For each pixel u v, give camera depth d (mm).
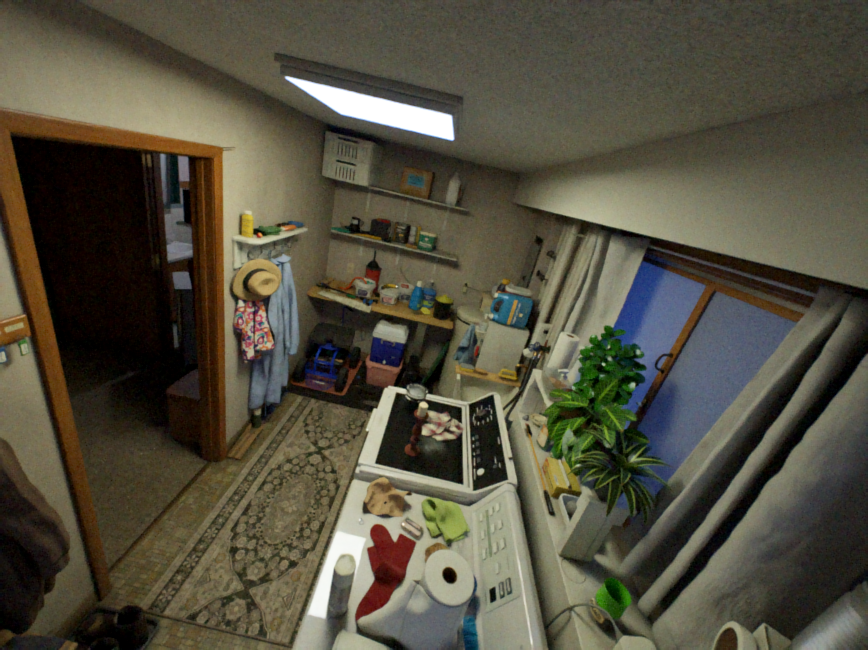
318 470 2542
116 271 3001
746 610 776
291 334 2710
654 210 966
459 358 2833
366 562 1174
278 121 2157
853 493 641
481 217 3422
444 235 3519
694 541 908
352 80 1060
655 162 1018
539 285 2999
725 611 811
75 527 1394
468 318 3371
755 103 628
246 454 2539
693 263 1306
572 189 1696
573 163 1776
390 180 3370
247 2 715
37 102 955
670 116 797
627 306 1853
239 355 2356
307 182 2775
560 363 1879
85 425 2467
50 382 1150
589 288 1941
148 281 3041
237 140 1817
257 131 1969
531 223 3400
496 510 1338
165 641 1535
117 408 2669
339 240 3636
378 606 1059
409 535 1296
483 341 2708
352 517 1313
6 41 866
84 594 1520
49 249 2912
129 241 2902
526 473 1764
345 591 970
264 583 1815
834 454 648
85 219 2827
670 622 935
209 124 1598
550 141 1408
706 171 797
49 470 1233
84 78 1054
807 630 630
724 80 571
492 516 1338
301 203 2757
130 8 948
